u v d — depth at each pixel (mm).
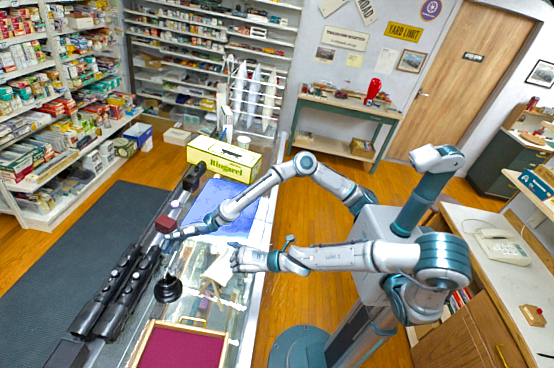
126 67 3416
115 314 733
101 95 2523
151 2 3202
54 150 2171
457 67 3289
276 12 3101
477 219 1629
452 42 3141
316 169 1000
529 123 3442
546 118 3375
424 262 483
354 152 3568
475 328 1292
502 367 1113
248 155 1464
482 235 1453
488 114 3463
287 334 1744
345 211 2930
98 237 2132
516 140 3246
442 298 570
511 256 1349
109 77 2809
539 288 1267
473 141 3710
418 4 2887
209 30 3094
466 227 1556
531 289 1254
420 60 3200
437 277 470
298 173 990
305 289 2085
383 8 2949
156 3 3201
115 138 2854
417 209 750
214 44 3176
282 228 2566
